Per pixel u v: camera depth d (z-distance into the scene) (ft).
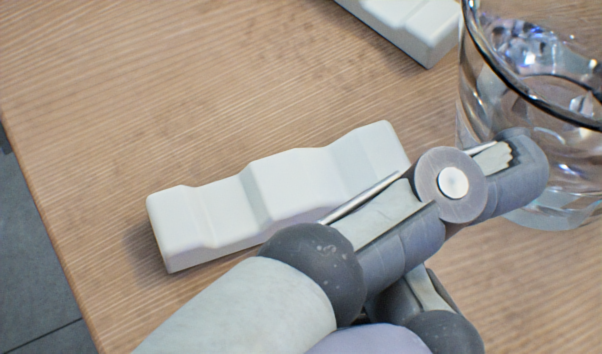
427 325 0.474
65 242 0.889
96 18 1.019
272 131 0.953
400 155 0.888
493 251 0.894
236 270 0.475
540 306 0.867
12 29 1.011
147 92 0.973
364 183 0.881
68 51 0.997
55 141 0.943
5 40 1.004
